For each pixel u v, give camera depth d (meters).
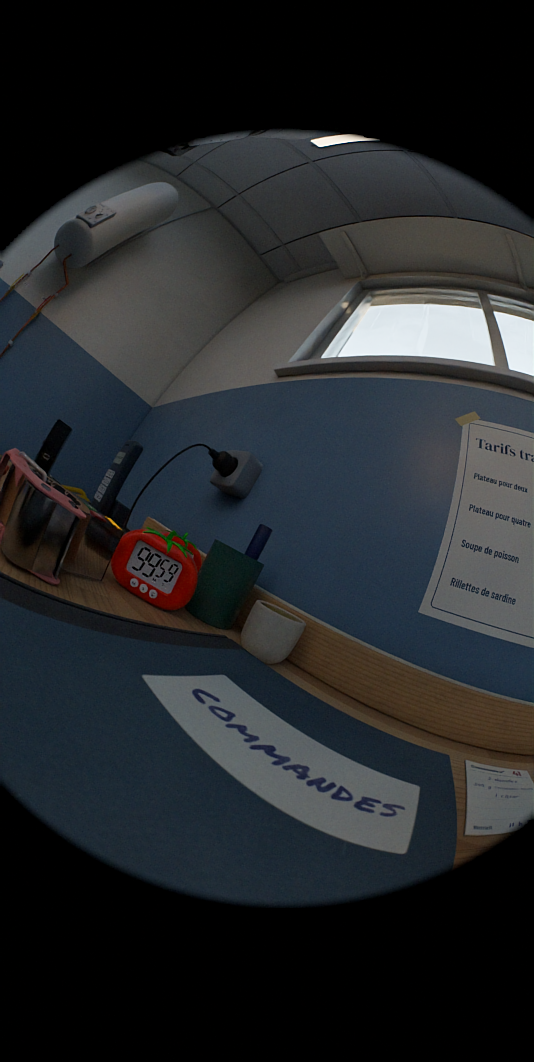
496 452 0.271
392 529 0.316
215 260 0.989
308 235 0.908
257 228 0.902
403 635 0.255
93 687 0.060
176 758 0.051
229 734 0.079
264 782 0.055
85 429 0.902
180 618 0.254
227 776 0.052
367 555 0.320
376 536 0.324
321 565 0.346
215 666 0.142
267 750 0.077
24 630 0.054
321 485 0.402
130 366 0.964
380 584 0.296
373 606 0.288
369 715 0.198
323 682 0.260
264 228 0.896
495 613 0.206
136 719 0.060
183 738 0.064
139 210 0.288
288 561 0.374
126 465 0.387
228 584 0.295
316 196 0.534
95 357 0.806
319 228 0.812
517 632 0.180
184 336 1.112
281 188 0.497
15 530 0.104
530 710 0.114
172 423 0.849
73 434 0.861
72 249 0.259
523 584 0.197
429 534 0.288
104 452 1.013
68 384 0.755
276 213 0.741
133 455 0.393
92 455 0.968
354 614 0.296
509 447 0.261
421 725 0.181
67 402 0.784
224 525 0.472
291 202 0.622
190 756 0.055
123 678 0.078
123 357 0.916
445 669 0.212
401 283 0.677
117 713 0.056
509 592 0.205
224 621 0.294
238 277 1.163
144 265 0.718
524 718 0.113
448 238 0.352
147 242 0.624
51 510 0.126
